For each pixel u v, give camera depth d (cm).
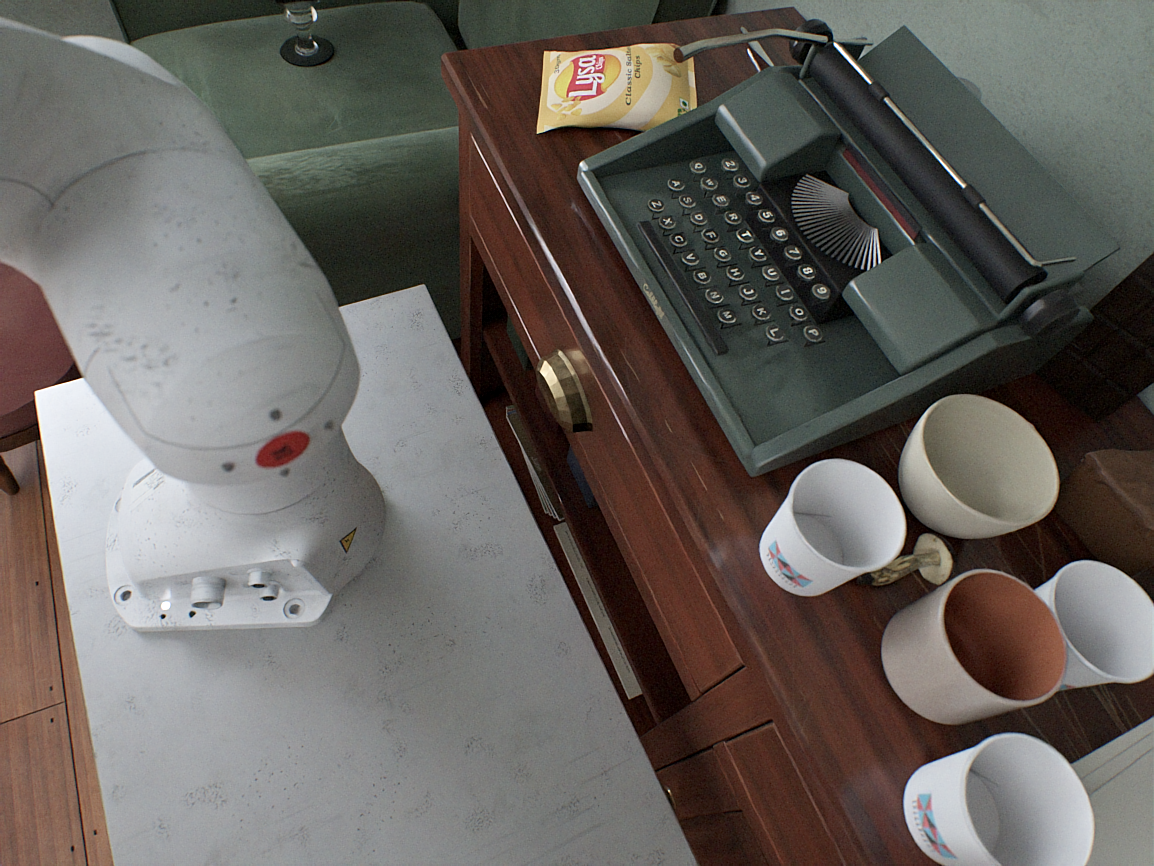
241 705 55.8
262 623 58.1
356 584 61.5
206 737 54.3
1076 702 49.1
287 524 51.4
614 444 65.8
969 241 53.1
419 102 120.6
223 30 123.6
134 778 52.4
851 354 59.2
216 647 57.6
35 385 103.9
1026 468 52.4
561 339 70.8
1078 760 47.0
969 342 51.8
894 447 57.6
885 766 45.5
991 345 51.2
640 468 61.7
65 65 28.2
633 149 64.5
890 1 76.1
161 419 27.5
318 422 31.0
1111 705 49.3
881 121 57.6
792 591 50.1
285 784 53.5
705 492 53.5
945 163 53.8
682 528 53.3
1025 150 56.3
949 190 54.0
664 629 67.9
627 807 55.7
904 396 52.0
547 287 70.1
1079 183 63.8
